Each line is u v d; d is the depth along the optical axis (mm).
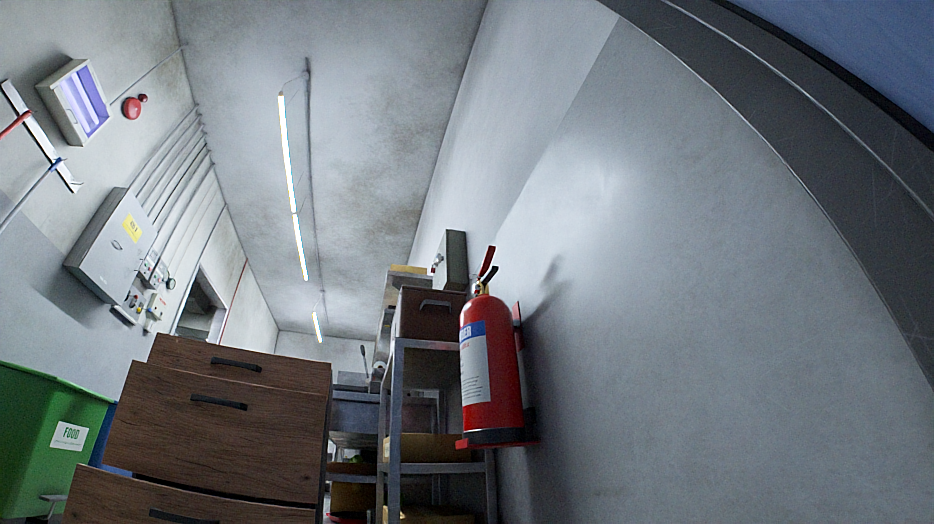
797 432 211
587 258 629
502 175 1175
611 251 559
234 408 733
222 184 2904
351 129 2545
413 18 1838
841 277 197
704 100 366
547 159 841
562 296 702
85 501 404
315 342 6038
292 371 915
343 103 2339
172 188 2110
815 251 224
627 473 421
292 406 794
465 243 1543
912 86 75
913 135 98
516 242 984
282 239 3689
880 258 124
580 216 669
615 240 551
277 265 4137
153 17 1368
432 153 2797
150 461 573
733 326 311
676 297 404
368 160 2827
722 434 293
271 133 2495
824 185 163
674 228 421
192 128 2211
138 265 1668
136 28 1269
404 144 2705
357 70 2123
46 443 709
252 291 4333
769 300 270
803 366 222
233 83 2066
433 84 2256
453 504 1186
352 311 5288
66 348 1157
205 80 1998
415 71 2162
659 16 331
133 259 1611
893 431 133
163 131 1840
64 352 1141
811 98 161
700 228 375
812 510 173
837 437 174
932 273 94
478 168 1502
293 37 1857
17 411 669
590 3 654
